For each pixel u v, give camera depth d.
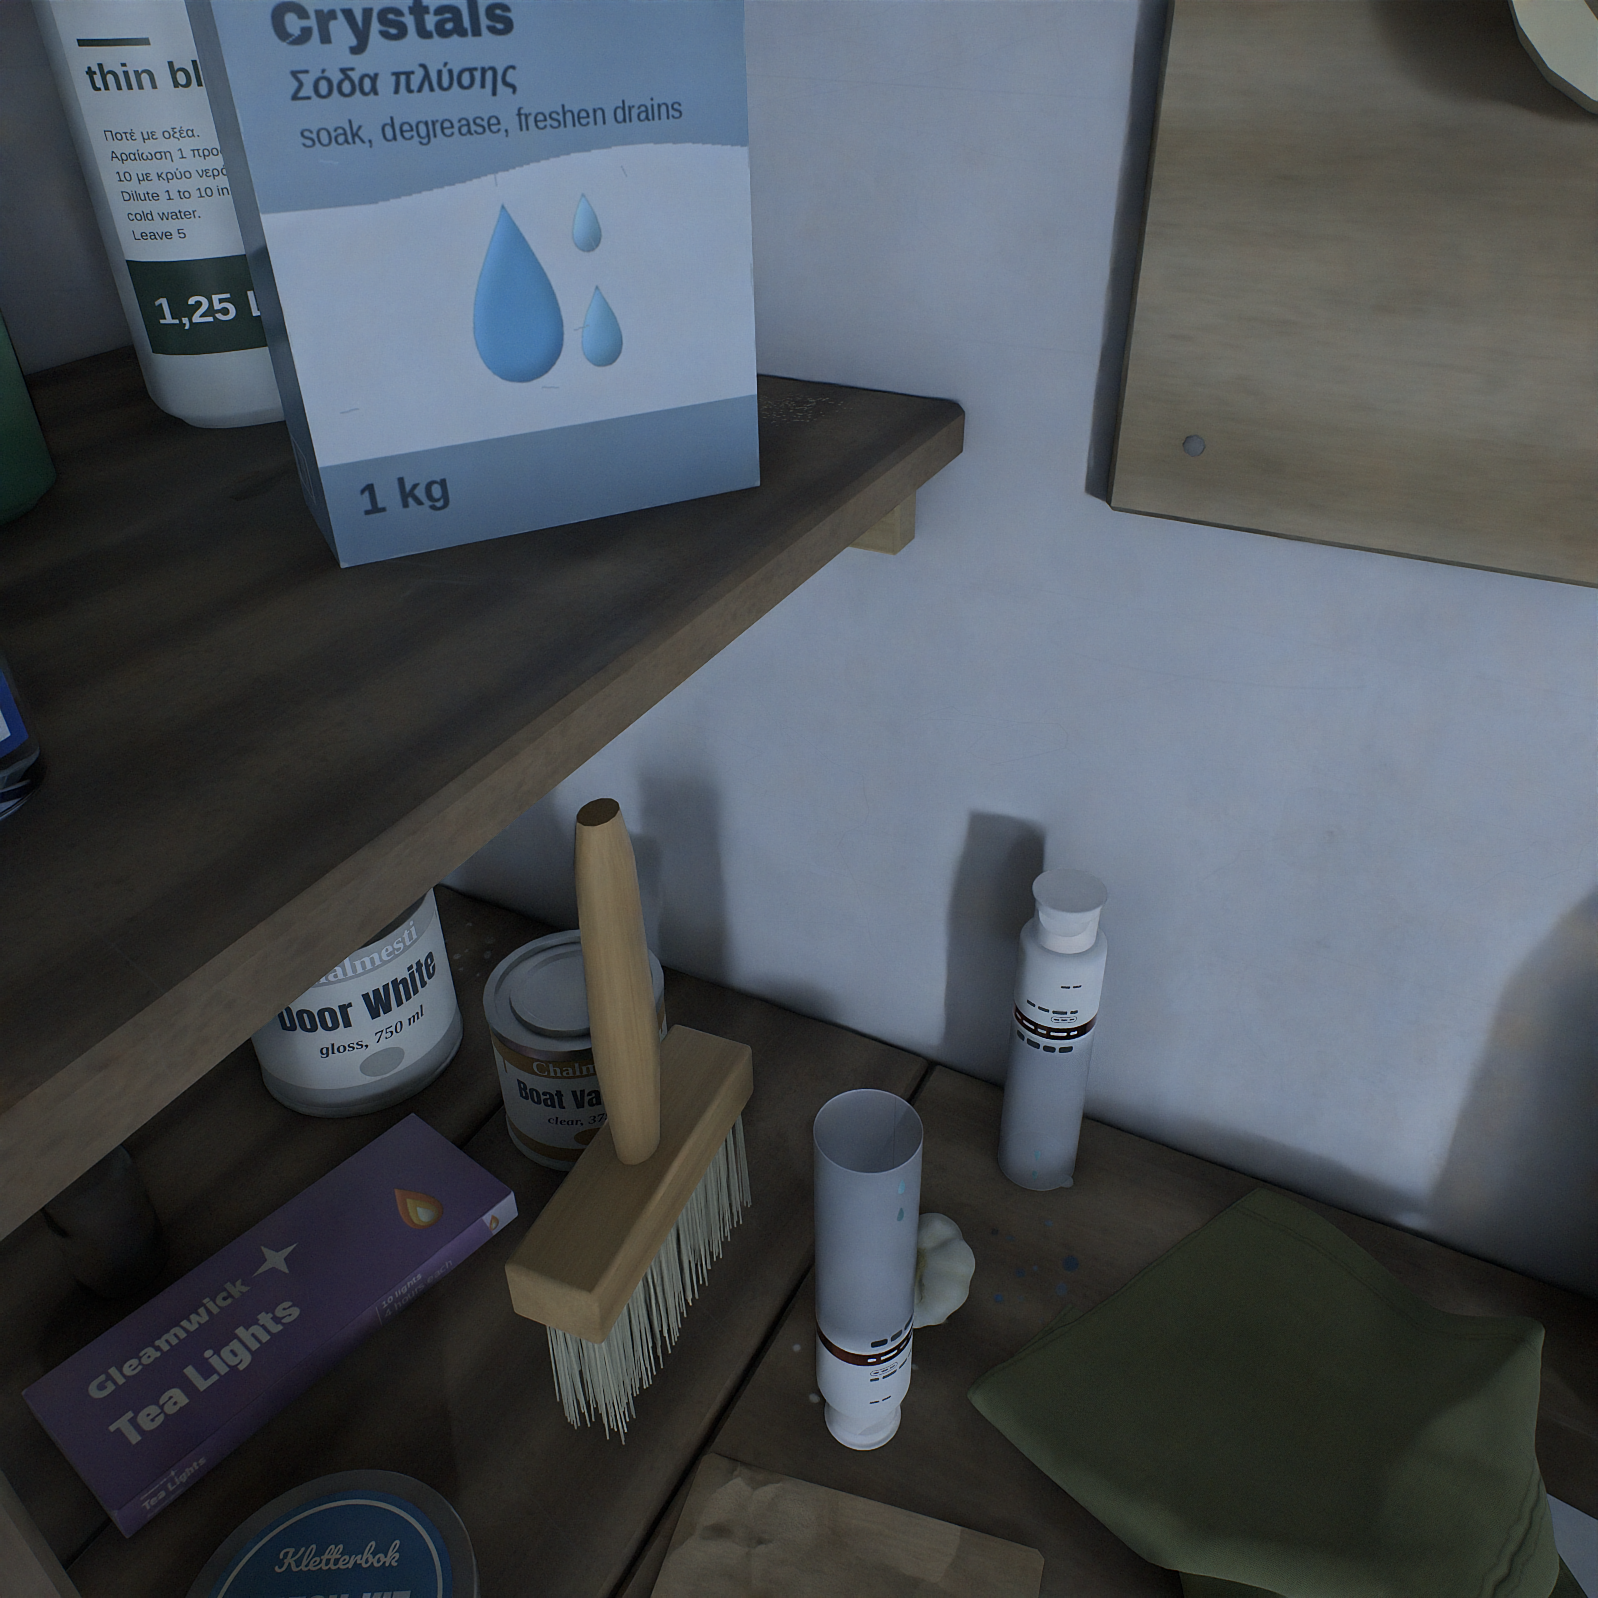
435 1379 0.565
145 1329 0.568
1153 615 0.529
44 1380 0.550
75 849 0.277
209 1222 0.636
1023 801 0.605
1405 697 0.498
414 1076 0.696
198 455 0.481
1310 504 0.463
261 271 0.372
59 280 0.577
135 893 0.264
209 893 0.263
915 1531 0.507
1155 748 0.559
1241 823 0.558
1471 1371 0.524
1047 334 0.493
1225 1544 0.473
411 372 0.377
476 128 0.354
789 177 0.509
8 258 0.556
